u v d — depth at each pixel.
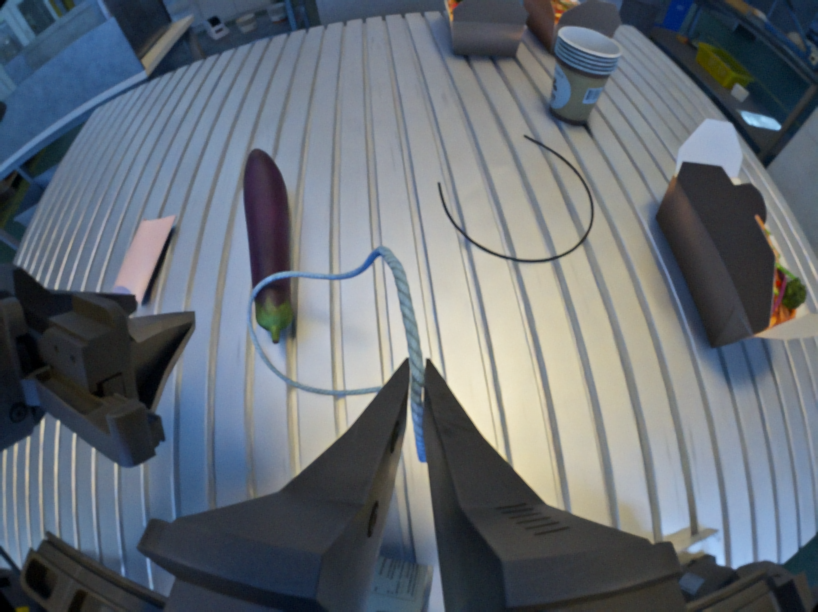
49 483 0.224
